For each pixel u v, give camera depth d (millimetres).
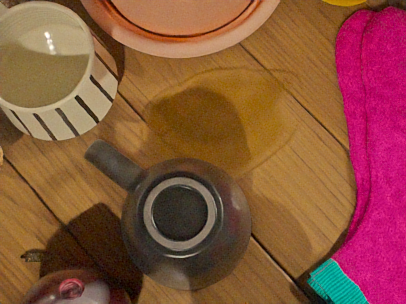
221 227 348
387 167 420
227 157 441
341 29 455
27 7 394
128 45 434
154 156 443
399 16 446
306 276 421
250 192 435
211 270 364
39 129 407
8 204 438
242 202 379
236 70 456
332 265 407
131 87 455
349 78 443
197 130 446
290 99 450
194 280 370
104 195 438
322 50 458
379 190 417
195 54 430
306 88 451
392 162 421
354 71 444
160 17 403
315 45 459
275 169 438
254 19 431
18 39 436
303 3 466
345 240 422
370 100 432
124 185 368
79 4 472
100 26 438
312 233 428
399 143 423
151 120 449
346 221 429
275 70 455
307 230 428
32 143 448
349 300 401
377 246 408
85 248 431
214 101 451
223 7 404
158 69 458
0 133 450
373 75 434
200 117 448
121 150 445
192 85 454
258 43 460
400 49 438
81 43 442
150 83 456
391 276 404
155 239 343
